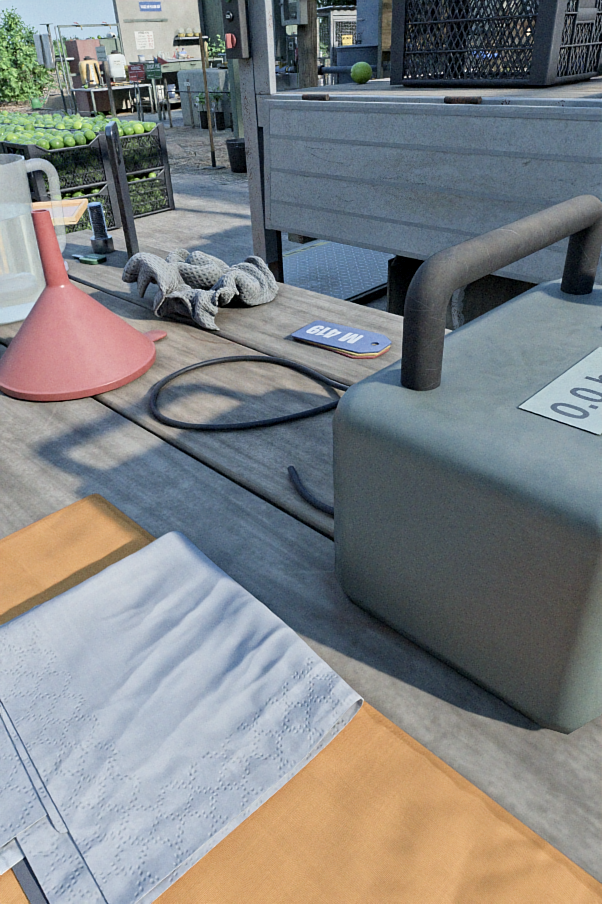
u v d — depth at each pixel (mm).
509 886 209
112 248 896
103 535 371
